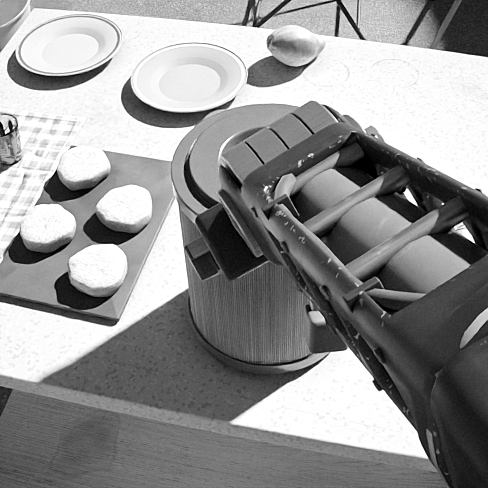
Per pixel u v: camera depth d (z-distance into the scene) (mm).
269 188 349
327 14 2663
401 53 1245
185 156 766
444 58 1235
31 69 1218
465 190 257
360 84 1195
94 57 1247
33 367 885
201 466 1360
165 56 1231
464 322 195
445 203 266
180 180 745
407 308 217
